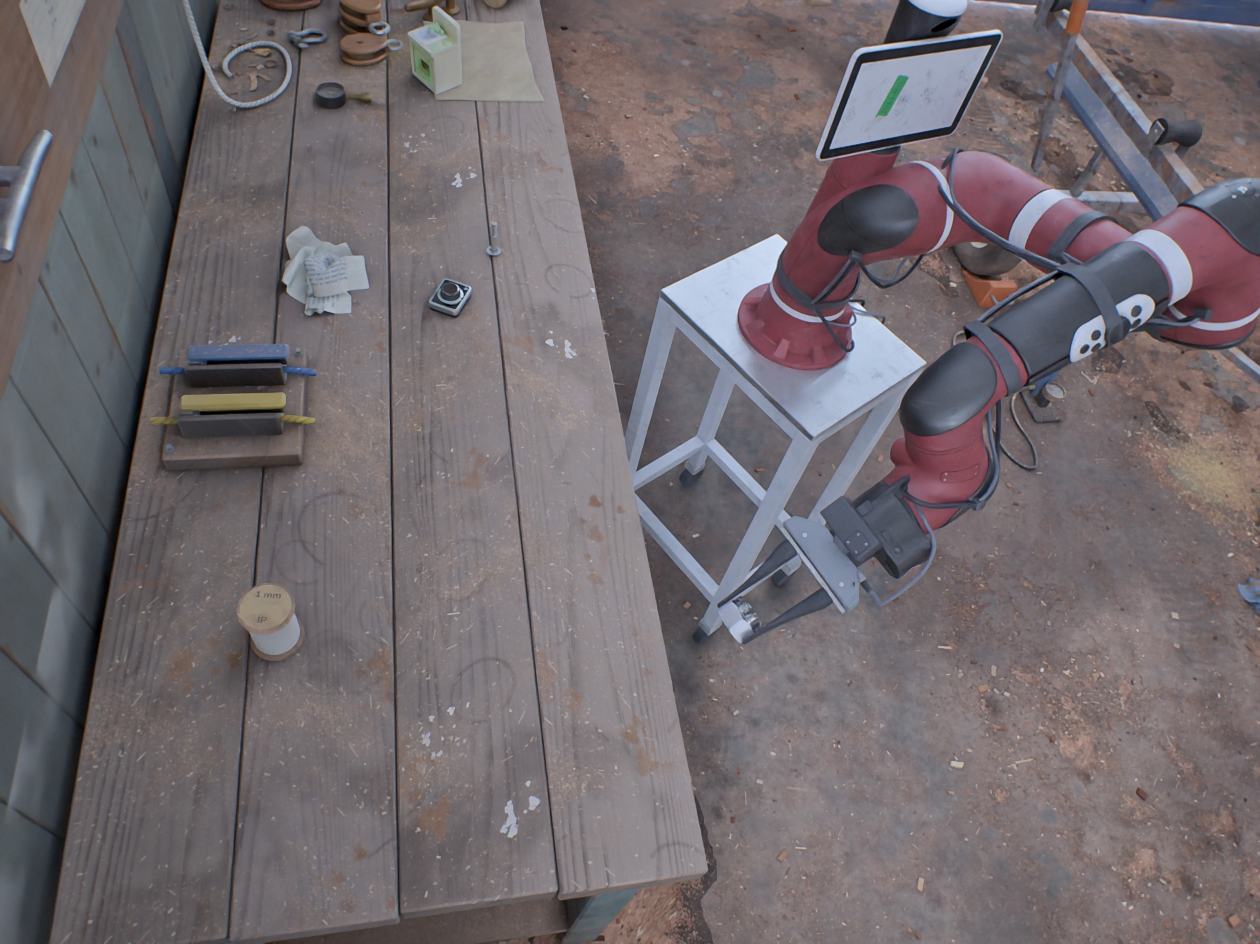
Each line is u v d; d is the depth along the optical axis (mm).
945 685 2173
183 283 1417
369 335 1413
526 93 1854
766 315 1542
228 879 948
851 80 1125
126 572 1127
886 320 2904
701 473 2391
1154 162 3139
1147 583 2449
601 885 1002
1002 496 2549
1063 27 3551
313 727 1053
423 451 1303
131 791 982
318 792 1012
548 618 1181
